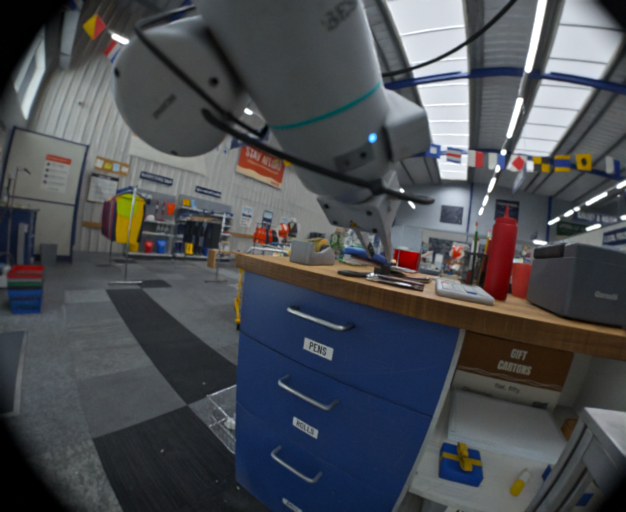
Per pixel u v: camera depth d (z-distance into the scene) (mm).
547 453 378
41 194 2250
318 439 445
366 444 389
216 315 2446
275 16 84
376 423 383
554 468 186
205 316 2340
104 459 533
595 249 254
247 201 7719
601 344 203
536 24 1706
